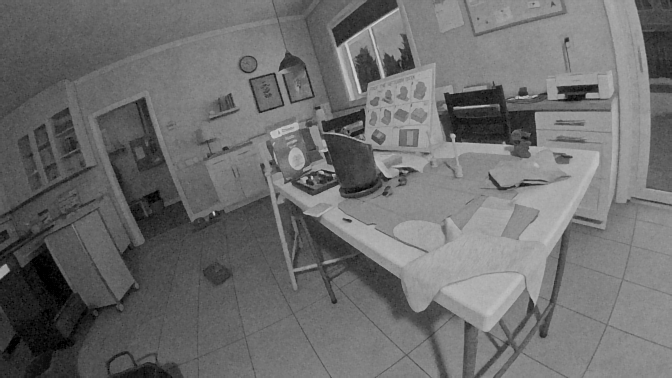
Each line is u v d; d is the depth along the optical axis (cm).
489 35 161.8
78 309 145.8
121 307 157.2
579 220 116.5
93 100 261.1
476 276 29.0
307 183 89.3
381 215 53.3
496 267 28.8
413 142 92.9
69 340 111.8
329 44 365.4
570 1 98.6
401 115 98.7
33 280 102.7
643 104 86.5
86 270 142.8
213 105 351.3
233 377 93.0
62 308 124.9
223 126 363.4
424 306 32.5
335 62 372.2
